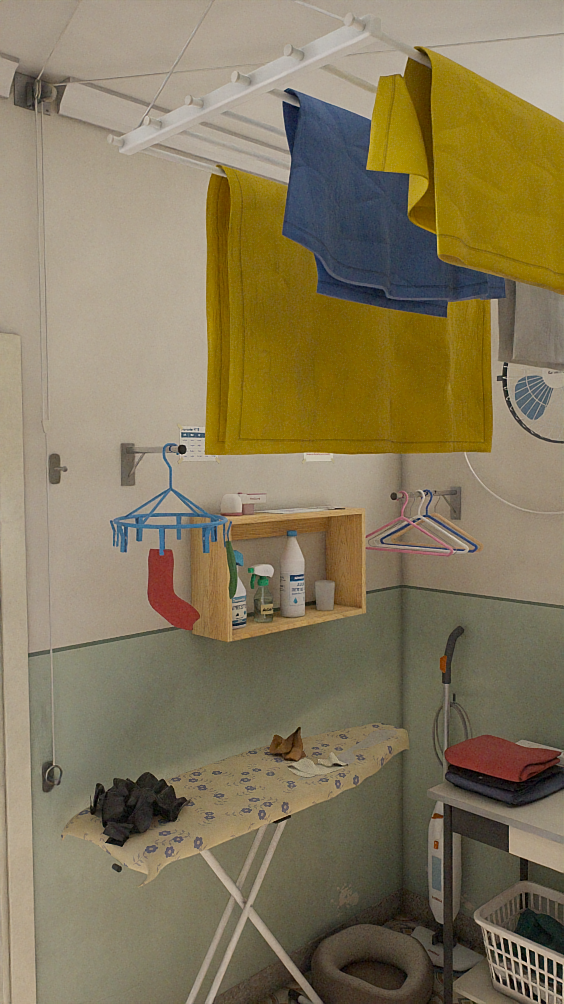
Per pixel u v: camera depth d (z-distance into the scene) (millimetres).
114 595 2383
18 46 2007
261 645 2785
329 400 1594
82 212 2280
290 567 2713
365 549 2878
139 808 2121
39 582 2221
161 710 2508
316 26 1926
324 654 3000
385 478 3213
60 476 2251
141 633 2451
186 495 2552
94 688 2346
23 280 2167
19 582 2164
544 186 1175
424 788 3263
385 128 1003
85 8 1840
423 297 1313
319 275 1199
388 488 3227
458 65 1043
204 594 2527
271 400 1444
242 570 2718
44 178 2200
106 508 2357
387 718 3261
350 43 953
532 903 2783
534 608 2895
